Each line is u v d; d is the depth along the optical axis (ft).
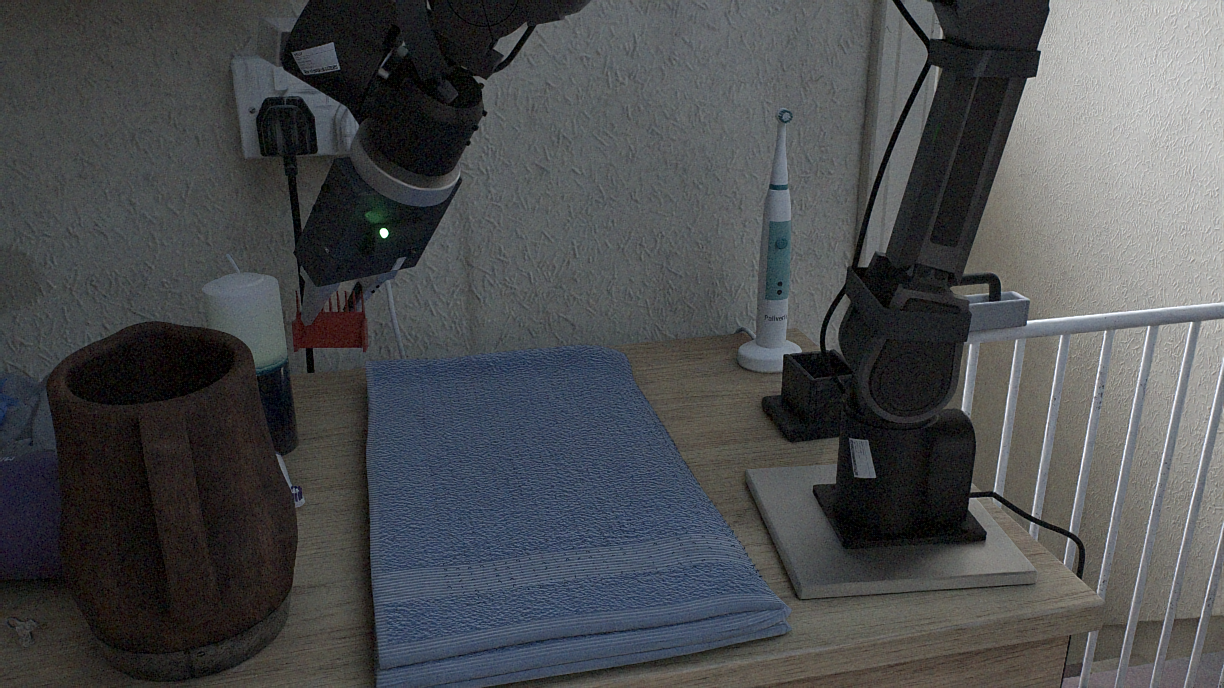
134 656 1.935
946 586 2.218
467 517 2.390
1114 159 6.987
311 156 3.219
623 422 2.831
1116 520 4.621
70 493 1.863
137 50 3.006
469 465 2.624
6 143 3.017
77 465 1.827
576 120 3.362
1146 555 4.742
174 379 2.103
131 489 1.813
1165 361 6.694
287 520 2.032
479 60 2.012
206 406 1.830
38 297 3.188
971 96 2.013
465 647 1.942
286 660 2.030
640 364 3.394
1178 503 6.694
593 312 3.614
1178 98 6.387
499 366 3.170
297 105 3.009
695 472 2.717
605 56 3.310
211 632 1.936
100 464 1.803
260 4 3.035
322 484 2.675
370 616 2.158
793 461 2.768
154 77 3.042
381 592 2.107
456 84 2.094
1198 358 6.418
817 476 2.622
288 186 3.236
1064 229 7.562
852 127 3.583
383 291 3.422
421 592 2.105
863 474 2.314
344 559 2.355
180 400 1.804
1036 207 7.860
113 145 3.082
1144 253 6.791
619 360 3.225
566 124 3.360
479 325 3.538
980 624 2.124
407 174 2.143
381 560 2.213
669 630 2.016
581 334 3.634
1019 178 8.035
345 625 2.131
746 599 2.074
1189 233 6.398
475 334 3.547
